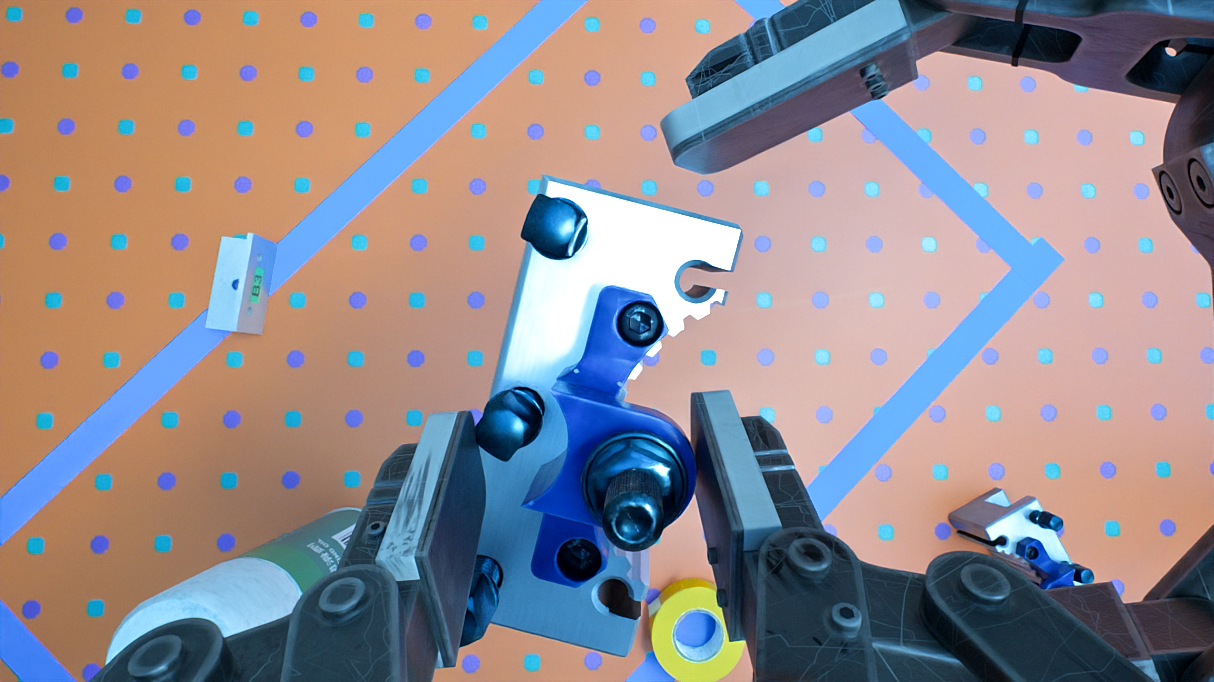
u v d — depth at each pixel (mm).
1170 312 523
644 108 520
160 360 486
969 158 528
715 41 527
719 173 518
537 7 523
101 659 466
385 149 508
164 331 489
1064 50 92
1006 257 521
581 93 519
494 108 515
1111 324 520
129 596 471
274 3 515
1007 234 523
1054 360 516
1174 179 85
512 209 508
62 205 494
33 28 505
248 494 481
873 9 86
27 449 477
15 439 477
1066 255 524
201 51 509
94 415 481
